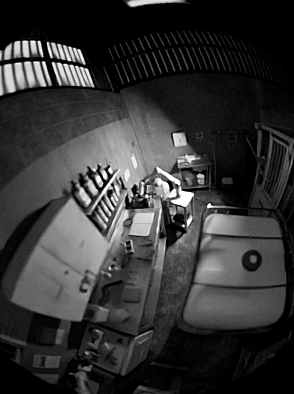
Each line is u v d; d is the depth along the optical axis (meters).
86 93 1.176
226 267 0.764
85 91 1.150
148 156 3.229
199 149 2.774
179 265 1.948
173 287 1.678
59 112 0.857
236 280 0.646
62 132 0.939
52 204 0.813
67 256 0.693
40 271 0.480
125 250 1.434
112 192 1.550
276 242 0.661
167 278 1.831
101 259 1.019
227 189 2.930
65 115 0.937
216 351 0.564
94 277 0.888
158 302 1.545
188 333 0.999
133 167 2.602
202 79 1.584
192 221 2.577
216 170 3.018
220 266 0.796
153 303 1.410
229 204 2.550
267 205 1.276
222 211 2.485
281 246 0.606
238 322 0.390
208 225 1.155
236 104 1.710
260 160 1.280
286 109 0.980
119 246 1.563
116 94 1.988
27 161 0.641
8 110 0.368
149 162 3.345
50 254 0.574
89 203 1.143
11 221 0.517
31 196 0.687
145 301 0.969
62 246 0.672
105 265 1.387
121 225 1.850
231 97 1.643
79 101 1.088
